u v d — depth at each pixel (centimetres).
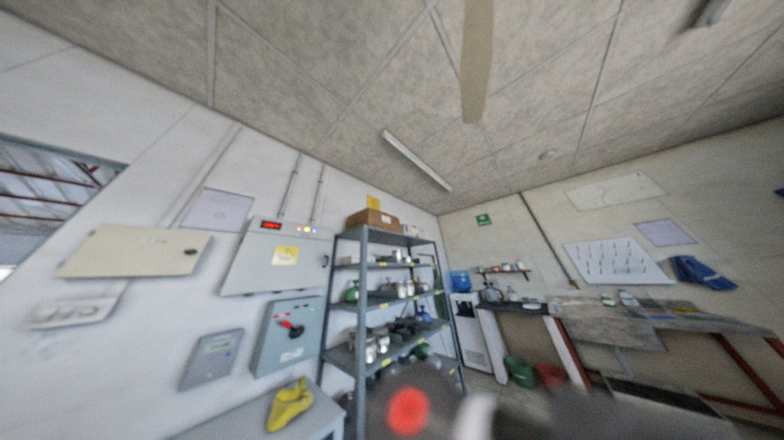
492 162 162.6
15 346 43.4
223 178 90.6
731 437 8.8
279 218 101.8
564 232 184.5
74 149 60.8
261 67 81.2
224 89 89.6
